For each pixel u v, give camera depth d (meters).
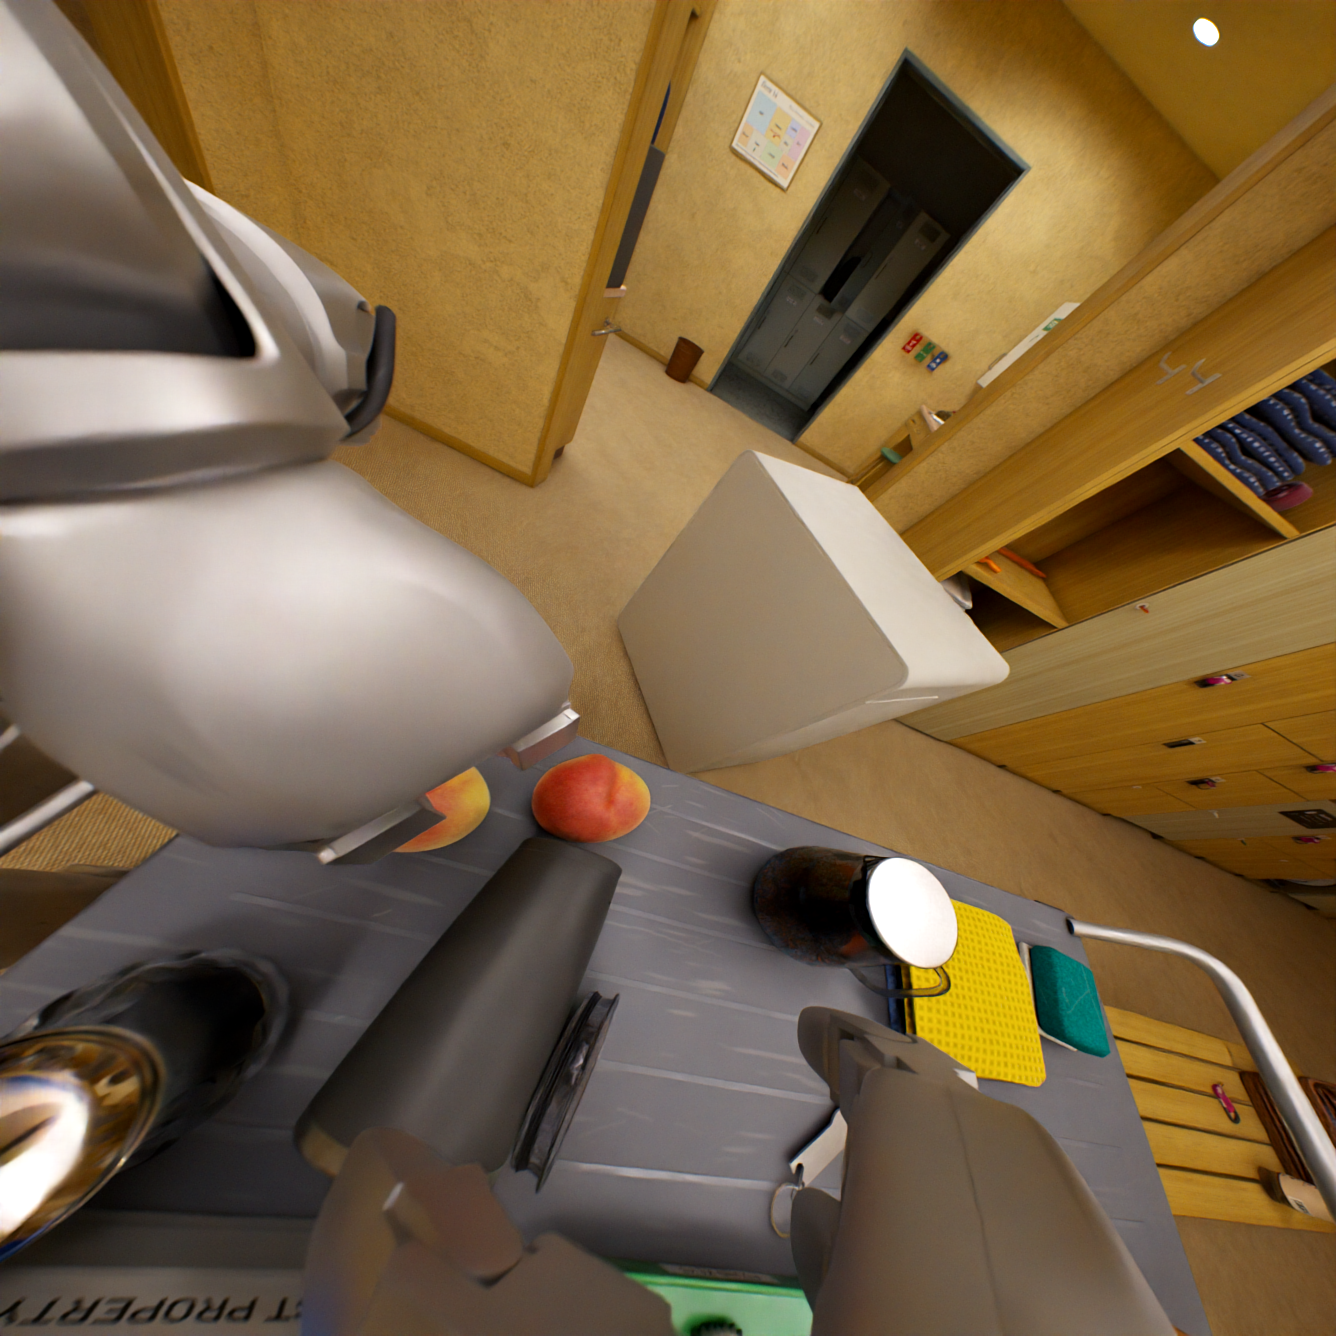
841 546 0.851
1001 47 2.169
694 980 0.304
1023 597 1.318
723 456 3.090
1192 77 1.930
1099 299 1.062
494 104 0.996
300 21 0.955
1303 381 0.817
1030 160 2.433
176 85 0.923
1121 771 2.020
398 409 1.708
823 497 0.974
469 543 1.540
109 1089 0.118
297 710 0.072
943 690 0.825
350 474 0.069
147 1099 0.124
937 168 3.586
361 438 0.188
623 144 0.999
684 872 0.346
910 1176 0.060
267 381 0.054
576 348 1.411
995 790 2.130
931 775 1.966
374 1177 0.076
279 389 0.055
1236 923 2.439
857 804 1.645
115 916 0.208
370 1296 0.061
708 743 1.163
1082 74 2.183
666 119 2.576
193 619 0.059
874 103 2.381
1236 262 0.957
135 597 0.055
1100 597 1.335
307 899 0.241
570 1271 0.061
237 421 0.051
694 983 0.303
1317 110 0.809
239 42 0.965
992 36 2.150
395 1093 0.163
